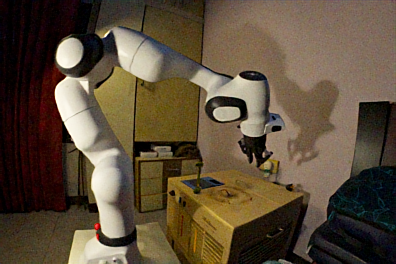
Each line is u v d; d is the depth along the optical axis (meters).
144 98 1.519
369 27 0.525
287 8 0.865
